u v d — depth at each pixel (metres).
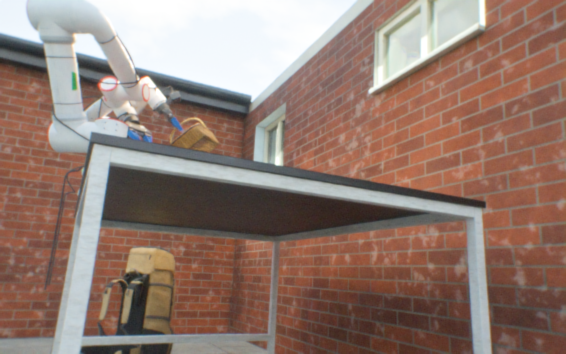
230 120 4.937
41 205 3.986
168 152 1.076
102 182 1.006
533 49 1.760
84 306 0.947
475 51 2.023
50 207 4.013
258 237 2.919
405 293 2.206
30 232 3.914
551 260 1.573
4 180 3.903
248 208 1.837
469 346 1.829
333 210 1.773
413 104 2.354
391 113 2.517
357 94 2.879
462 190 1.968
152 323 2.766
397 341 2.215
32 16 1.483
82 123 1.619
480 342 1.444
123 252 4.204
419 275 2.135
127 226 2.563
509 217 1.741
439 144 2.137
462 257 1.918
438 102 2.186
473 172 1.928
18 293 3.799
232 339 2.721
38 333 3.809
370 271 2.487
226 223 2.395
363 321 2.485
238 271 4.488
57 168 4.095
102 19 1.518
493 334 1.738
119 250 4.192
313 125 3.398
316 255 3.070
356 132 2.823
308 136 3.451
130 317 2.815
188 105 4.753
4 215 3.856
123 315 2.664
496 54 1.915
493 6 1.972
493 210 1.810
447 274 1.980
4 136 3.965
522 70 1.788
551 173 1.617
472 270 1.507
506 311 1.701
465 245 1.912
